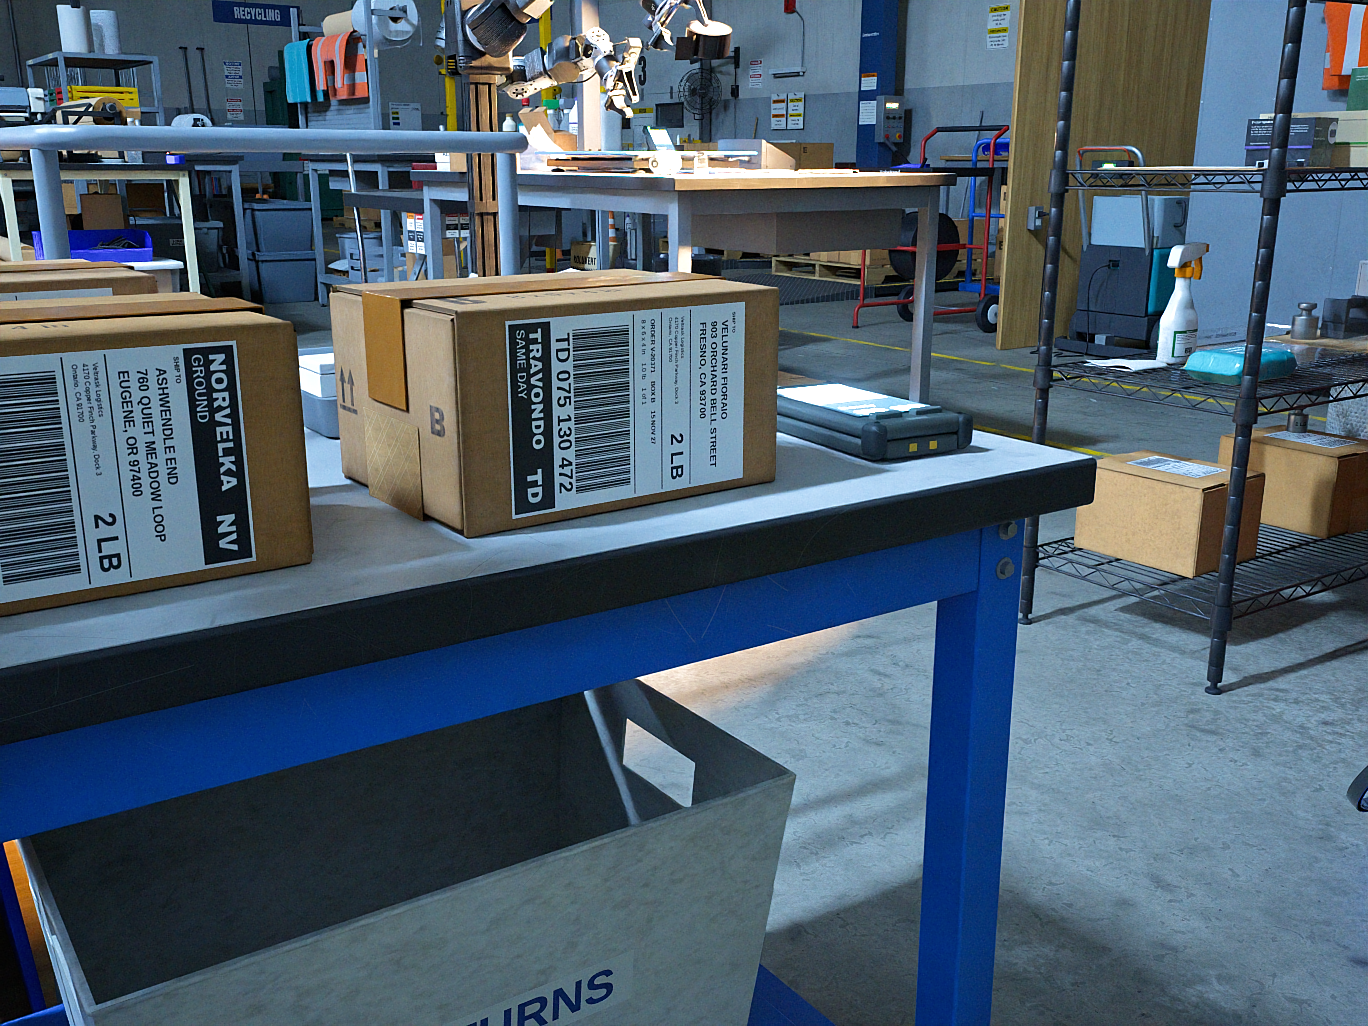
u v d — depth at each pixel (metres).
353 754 1.070
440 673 0.637
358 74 6.882
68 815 0.552
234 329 0.574
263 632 0.549
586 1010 0.867
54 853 0.951
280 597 0.573
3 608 0.547
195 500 0.580
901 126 11.868
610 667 0.695
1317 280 4.846
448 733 1.116
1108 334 6.076
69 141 1.132
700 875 0.888
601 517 0.699
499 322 0.642
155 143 1.162
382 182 6.975
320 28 7.723
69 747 0.546
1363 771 1.657
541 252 12.051
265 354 0.584
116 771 0.559
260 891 1.040
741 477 0.757
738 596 0.735
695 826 0.868
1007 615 0.869
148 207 8.930
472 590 0.601
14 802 0.539
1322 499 2.619
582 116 3.918
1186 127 6.683
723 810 0.879
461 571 0.608
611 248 5.417
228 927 1.029
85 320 0.589
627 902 0.857
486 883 0.780
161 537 0.575
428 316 0.648
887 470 0.804
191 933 1.013
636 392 0.699
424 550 0.641
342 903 1.080
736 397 0.741
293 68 7.504
